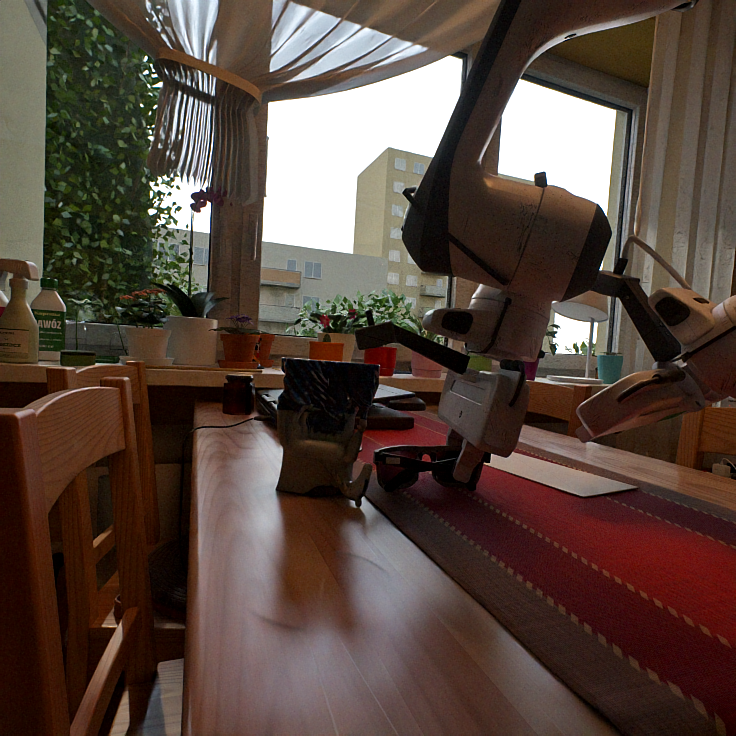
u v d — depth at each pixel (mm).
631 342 2207
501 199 396
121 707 570
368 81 1181
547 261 393
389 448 512
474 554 361
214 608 271
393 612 278
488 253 405
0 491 303
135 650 610
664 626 280
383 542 377
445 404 592
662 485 614
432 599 295
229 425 839
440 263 428
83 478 729
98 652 732
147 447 1006
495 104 373
